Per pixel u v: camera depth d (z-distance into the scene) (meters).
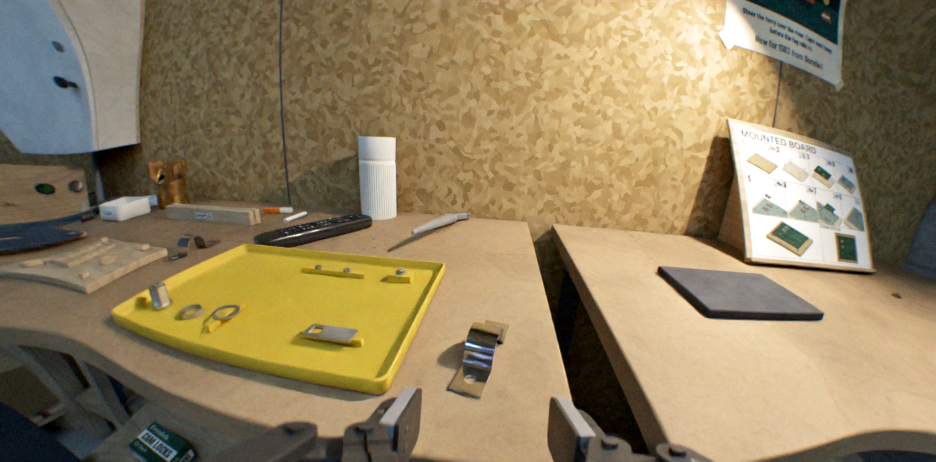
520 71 0.624
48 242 0.329
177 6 0.583
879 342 0.257
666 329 0.305
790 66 0.561
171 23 0.600
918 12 0.466
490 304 0.337
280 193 0.745
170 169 0.627
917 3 0.461
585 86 0.624
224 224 0.546
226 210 0.541
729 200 0.656
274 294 0.312
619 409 0.902
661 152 0.656
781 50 0.551
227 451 0.055
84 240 0.389
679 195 0.684
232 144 0.710
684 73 0.598
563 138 0.662
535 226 0.731
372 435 0.076
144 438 0.517
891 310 0.337
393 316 0.295
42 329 0.179
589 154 0.670
